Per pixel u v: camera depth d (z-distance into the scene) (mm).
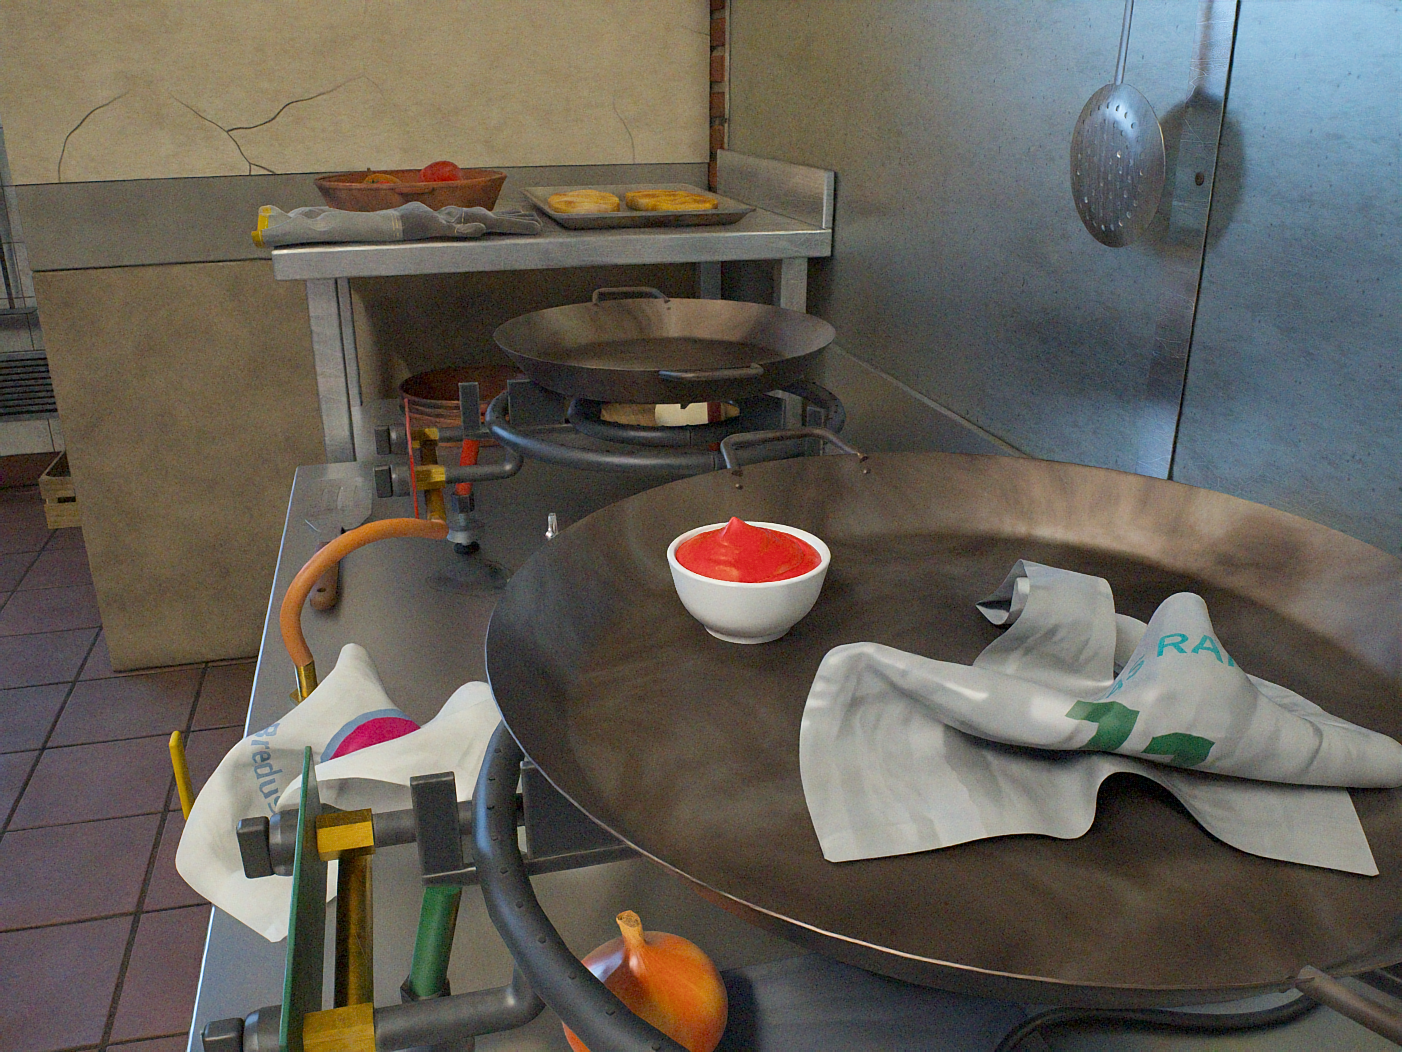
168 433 2083
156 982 1447
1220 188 839
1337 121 724
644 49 2057
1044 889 427
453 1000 466
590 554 656
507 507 1344
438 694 935
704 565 600
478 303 2146
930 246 1313
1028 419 1141
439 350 2159
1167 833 458
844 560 721
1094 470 753
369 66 1949
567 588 624
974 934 405
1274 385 807
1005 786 475
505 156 2063
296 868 503
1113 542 731
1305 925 406
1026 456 1141
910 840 451
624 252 1526
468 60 1987
